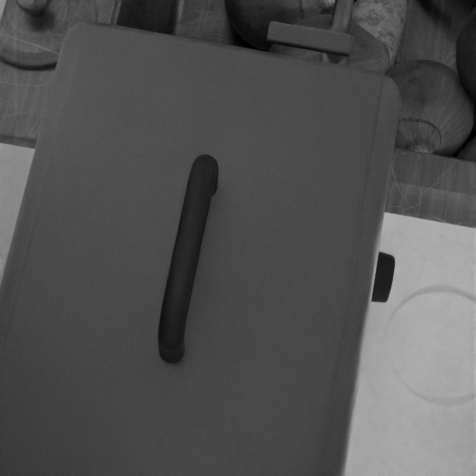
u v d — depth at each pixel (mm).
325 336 491
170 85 526
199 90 526
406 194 686
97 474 470
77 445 474
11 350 485
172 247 502
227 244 503
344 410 489
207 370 485
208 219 506
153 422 478
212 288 497
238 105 524
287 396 483
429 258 678
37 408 478
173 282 461
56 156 513
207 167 478
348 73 531
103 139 517
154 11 828
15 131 691
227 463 473
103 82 526
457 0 905
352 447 642
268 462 474
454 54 890
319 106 525
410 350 661
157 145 517
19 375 482
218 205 509
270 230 506
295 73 530
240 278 498
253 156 516
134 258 500
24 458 472
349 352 495
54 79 536
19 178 686
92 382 482
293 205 510
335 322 494
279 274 499
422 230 684
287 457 475
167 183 511
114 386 482
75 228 503
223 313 493
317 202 510
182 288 460
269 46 846
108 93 524
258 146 518
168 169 513
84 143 516
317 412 481
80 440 475
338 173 515
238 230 505
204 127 520
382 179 524
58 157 513
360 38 793
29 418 477
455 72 829
